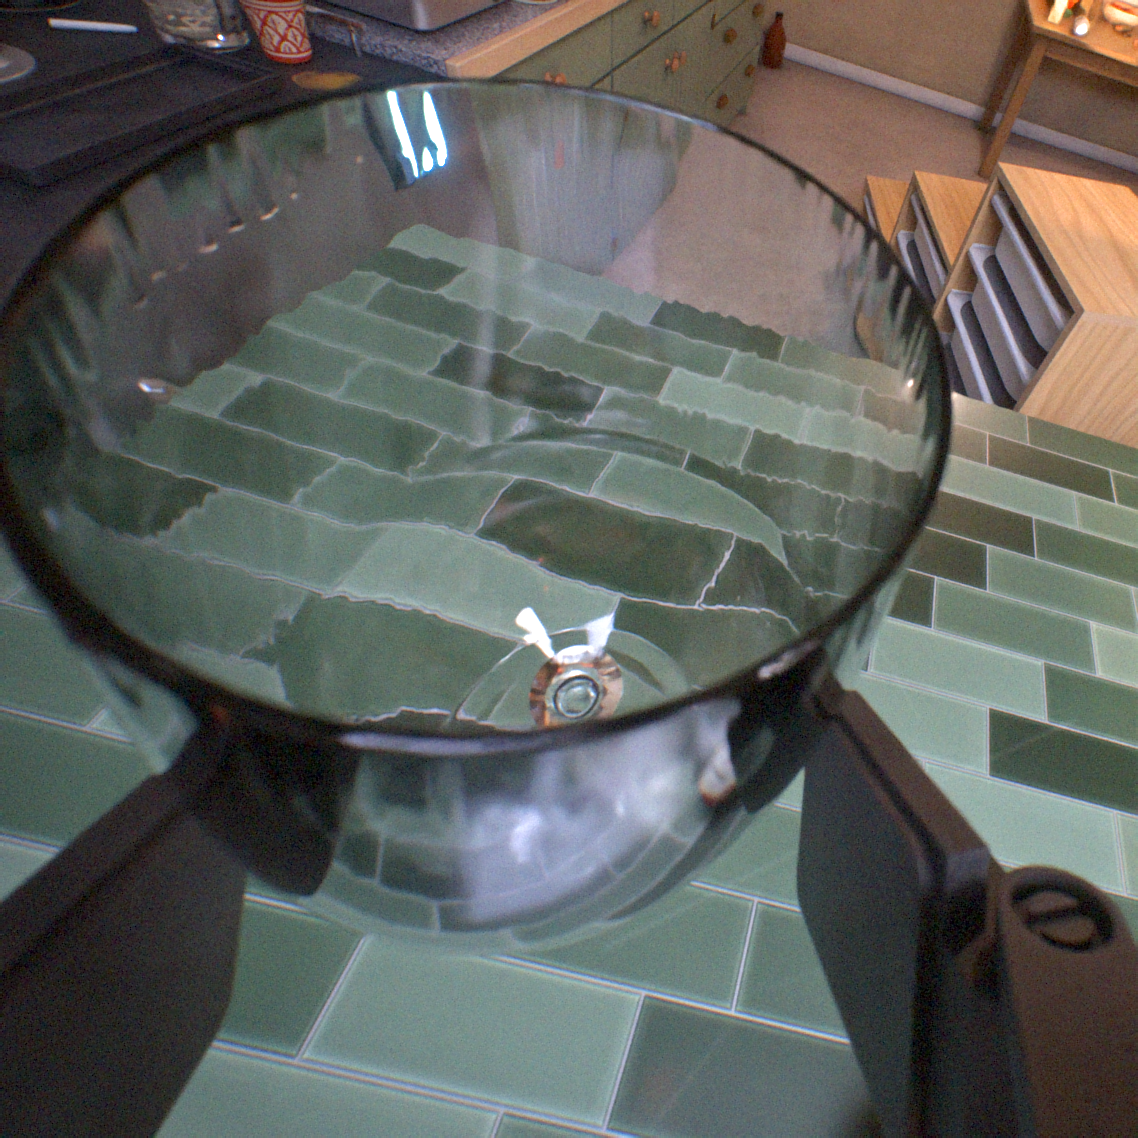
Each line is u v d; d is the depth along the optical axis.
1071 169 3.752
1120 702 0.485
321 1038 0.280
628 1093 0.291
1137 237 1.193
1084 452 0.673
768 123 3.158
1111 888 0.397
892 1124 0.064
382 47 0.933
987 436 0.653
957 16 3.573
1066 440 0.679
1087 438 0.690
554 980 0.310
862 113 3.549
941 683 0.461
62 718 0.331
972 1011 0.057
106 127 0.683
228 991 0.072
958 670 0.471
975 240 1.387
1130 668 0.508
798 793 0.390
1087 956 0.055
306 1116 0.265
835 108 3.503
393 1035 0.286
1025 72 2.984
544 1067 0.290
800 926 0.347
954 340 1.465
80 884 0.052
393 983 0.296
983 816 0.407
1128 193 1.338
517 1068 0.288
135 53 0.792
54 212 0.591
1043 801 0.422
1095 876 0.399
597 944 0.322
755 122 3.129
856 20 3.664
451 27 1.014
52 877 0.053
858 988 0.074
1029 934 0.057
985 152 3.602
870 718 0.090
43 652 0.348
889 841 0.070
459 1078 0.282
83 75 0.711
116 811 0.061
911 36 3.675
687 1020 0.312
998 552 0.555
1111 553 0.586
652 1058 0.300
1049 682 0.482
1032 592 0.535
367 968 0.298
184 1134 0.255
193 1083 0.264
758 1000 0.323
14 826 0.301
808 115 3.347
